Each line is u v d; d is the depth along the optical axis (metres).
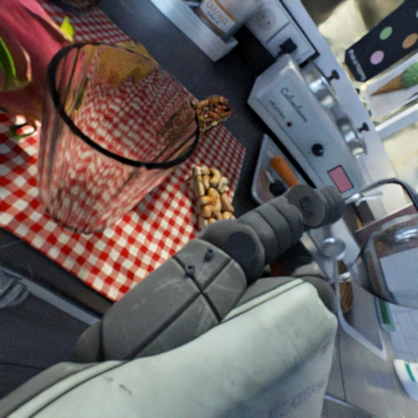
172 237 0.184
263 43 0.508
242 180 0.300
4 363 0.577
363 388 0.320
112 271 0.137
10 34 0.085
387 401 0.368
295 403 0.050
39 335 0.644
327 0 2.123
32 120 0.118
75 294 0.114
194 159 0.246
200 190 0.215
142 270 0.153
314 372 0.054
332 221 0.105
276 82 0.365
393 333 1.423
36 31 0.093
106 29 0.229
